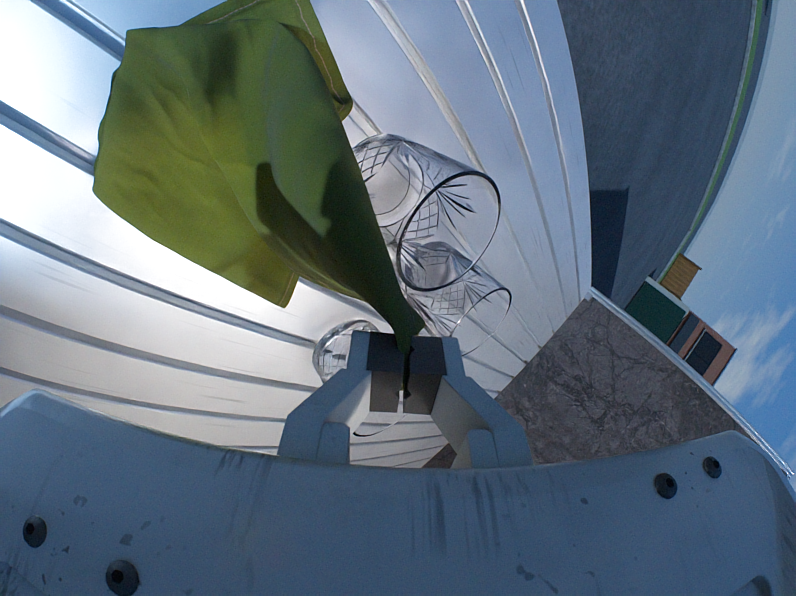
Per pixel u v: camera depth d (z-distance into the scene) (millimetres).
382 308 89
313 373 349
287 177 111
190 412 275
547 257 538
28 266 119
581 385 826
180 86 124
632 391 745
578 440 779
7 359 127
